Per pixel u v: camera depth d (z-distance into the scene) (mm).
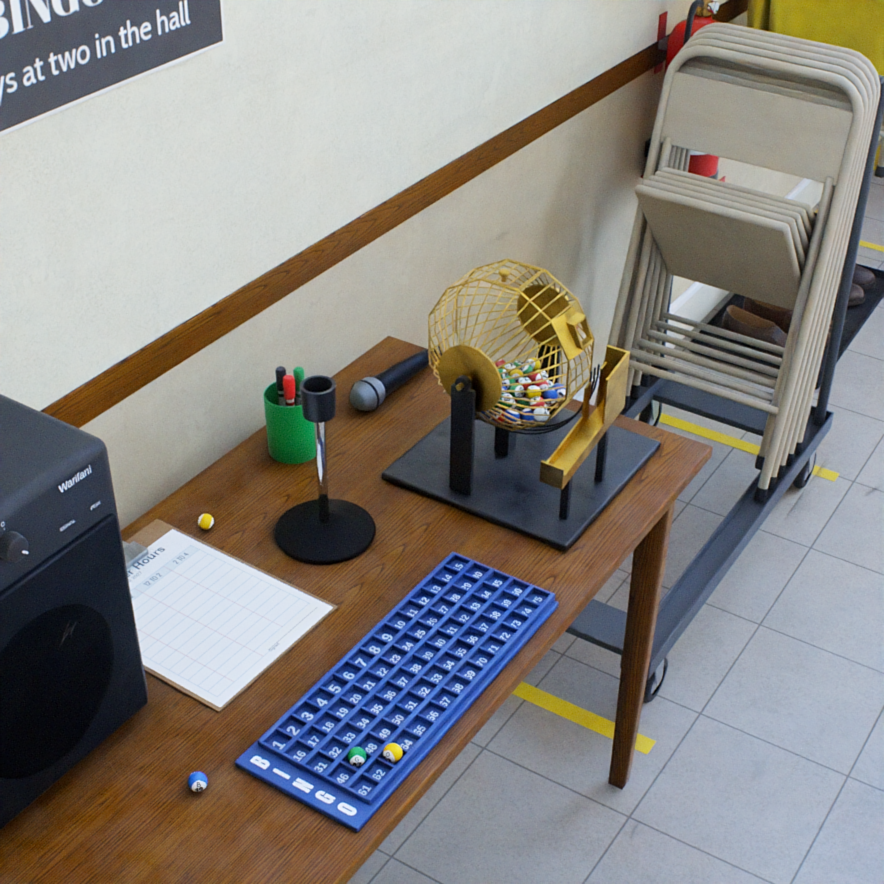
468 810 2354
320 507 1794
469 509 1858
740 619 2777
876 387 3543
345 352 2280
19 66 1479
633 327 2935
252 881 1346
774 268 2702
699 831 2313
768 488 2870
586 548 1802
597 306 3167
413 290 2408
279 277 2038
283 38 1868
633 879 2228
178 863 1363
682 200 2619
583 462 1948
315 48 1938
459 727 1529
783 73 2688
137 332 1809
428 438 1996
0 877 1340
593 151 2871
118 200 1695
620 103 2912
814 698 2584
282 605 1697
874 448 3304
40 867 1353
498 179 2546
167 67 1690
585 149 2834
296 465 1957
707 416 3144
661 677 2556
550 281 2896
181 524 1839
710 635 2737
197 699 1558
